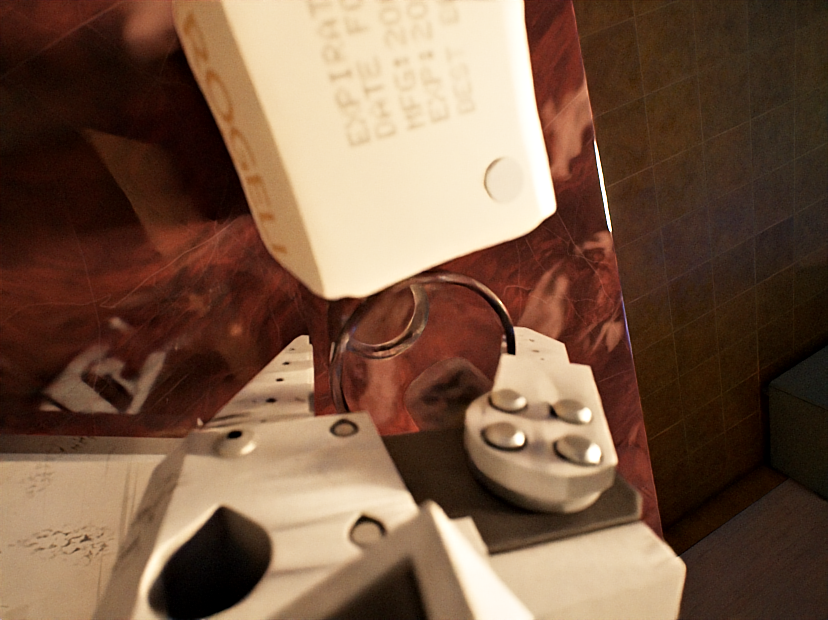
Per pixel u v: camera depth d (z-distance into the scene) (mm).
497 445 59
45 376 132
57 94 115
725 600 1588
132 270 132
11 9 108
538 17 152
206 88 51
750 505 1844
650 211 1346
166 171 128
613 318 204
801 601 1513
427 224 52
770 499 1841
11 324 126
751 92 1349
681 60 1232
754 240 1541
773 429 1839
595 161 176
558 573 51
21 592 134
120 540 140
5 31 108
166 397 146
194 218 134
